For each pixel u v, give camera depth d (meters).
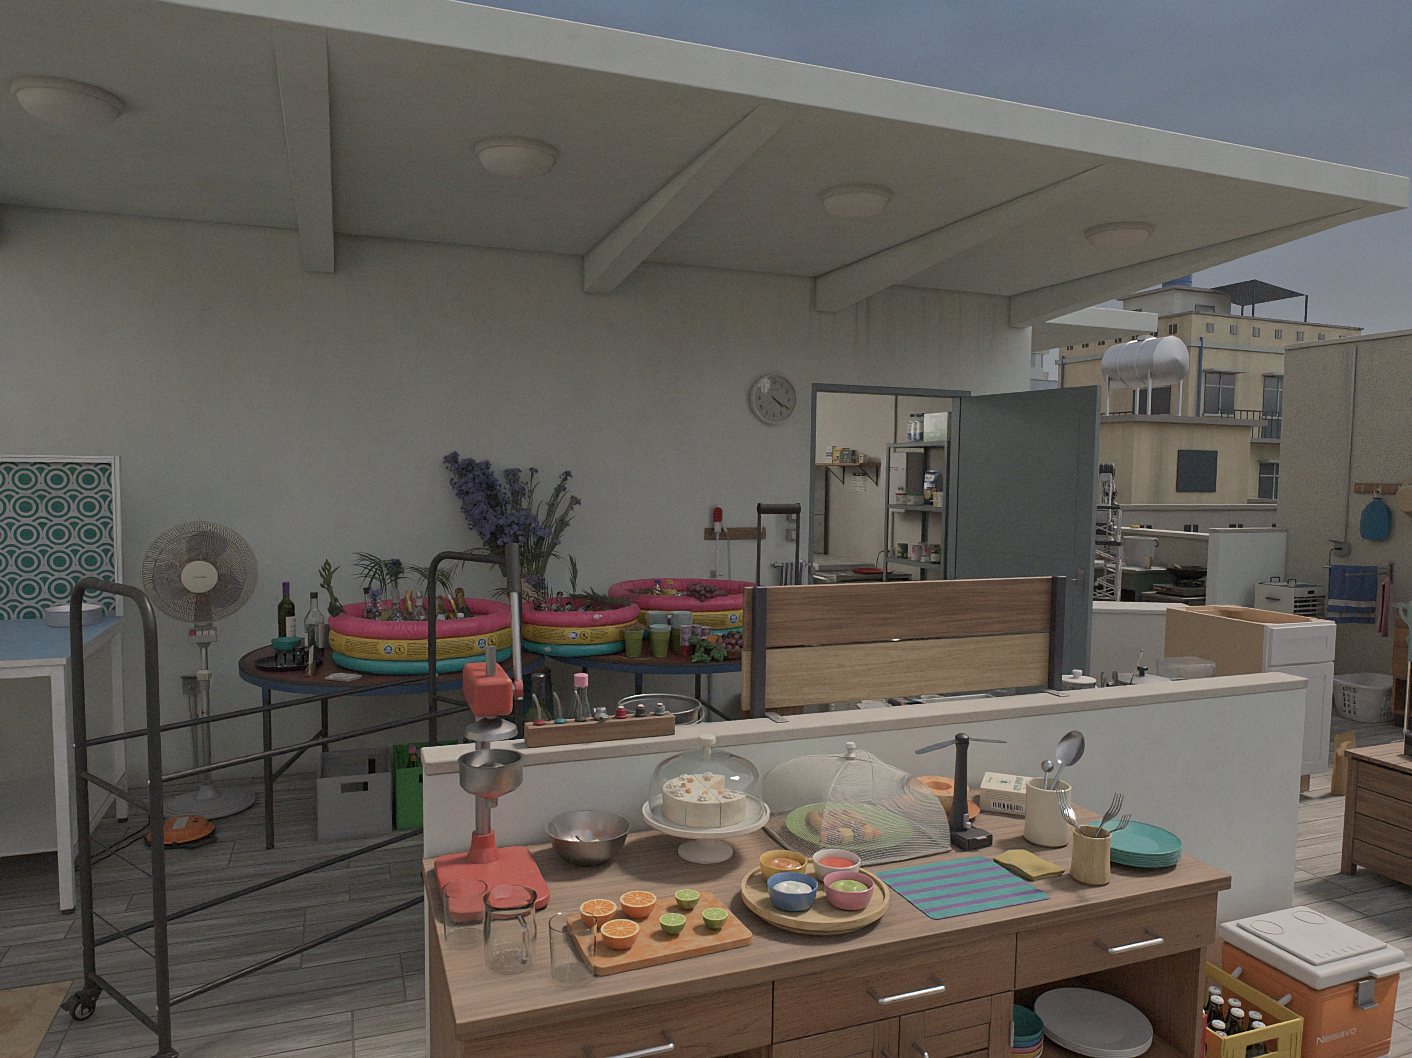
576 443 5.266
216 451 4.636
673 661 4.174
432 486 5.009
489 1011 1.391
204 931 3.194
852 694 2.434
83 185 3.964
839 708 6.360
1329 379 6.885
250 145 3.455
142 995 2.798
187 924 3.241
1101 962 1.816
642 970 1.513
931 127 3.201
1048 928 1.763
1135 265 5.220
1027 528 5.638
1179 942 1.886
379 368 4.876
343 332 4.804
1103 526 7.568
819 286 5.667
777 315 5.641
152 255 4.481
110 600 4.122
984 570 5.970
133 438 4.506
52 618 3.813
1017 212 4.055
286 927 3.233
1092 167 3.589
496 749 1.820
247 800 4.370
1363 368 6.651
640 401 5.380
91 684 4.513
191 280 4.547
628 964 1.509
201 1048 2.548
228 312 4.613
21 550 3.990
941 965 1.682
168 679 4.629
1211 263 4.848
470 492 4.925
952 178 3.753
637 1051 1.443
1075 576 5.328
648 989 1.463
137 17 2.463
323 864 3.243
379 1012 2.735
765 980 1.535
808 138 3.326
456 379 5.015
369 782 4.034
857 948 1.594
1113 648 5.848
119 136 3.366
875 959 1.608
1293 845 2.863
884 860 1.936
